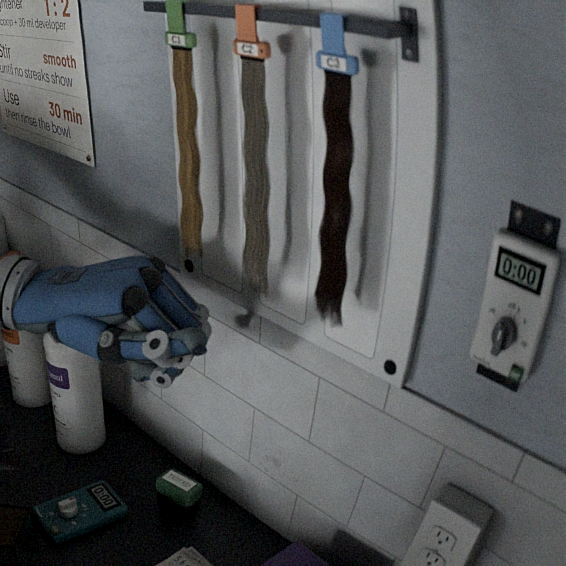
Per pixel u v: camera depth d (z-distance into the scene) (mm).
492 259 427
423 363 544
